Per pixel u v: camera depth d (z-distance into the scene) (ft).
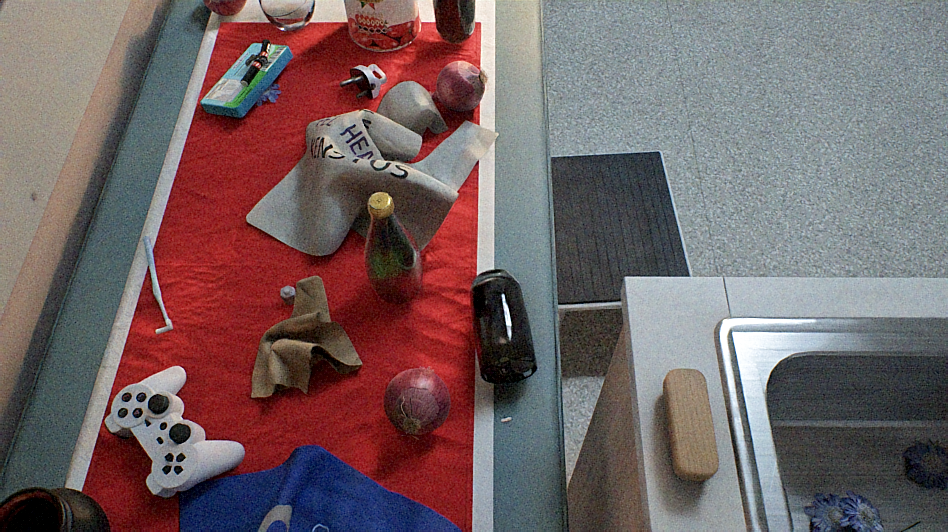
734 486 2.015
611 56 7.117
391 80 3.775
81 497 2.398
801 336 2.248
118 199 3.392
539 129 3.592
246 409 2.833
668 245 5.046
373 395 2.858
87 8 3.428
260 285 3.130
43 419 2.825
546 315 3.044
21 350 3.018
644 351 2.236
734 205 6.146
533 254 3.202
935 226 6.008
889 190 6.211
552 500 2.641
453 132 3.580
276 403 2.845
